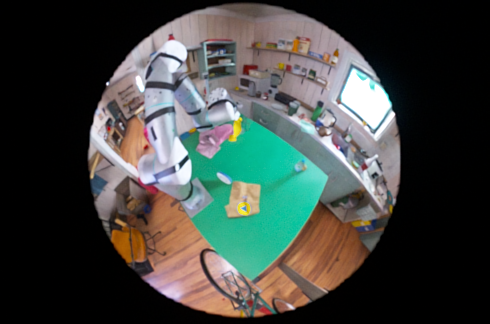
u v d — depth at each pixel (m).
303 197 0.630
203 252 0.642
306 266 0.792
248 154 0.819
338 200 1.059
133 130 2.451
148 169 0.243
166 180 0.264
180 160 0.280
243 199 0.625
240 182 0.672
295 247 1.006
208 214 0.562
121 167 0.804
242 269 0.372
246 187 0.671
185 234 1.071
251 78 1.236
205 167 0.744
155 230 0.995
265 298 0.532
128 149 1.903
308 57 0.661
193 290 0.542
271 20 0.524
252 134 0.946
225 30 0.640
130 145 1.996
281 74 1.180
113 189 0.750
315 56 0.580
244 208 0.591
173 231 1.061
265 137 0.930
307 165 0.778
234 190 0.651
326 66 0.638
